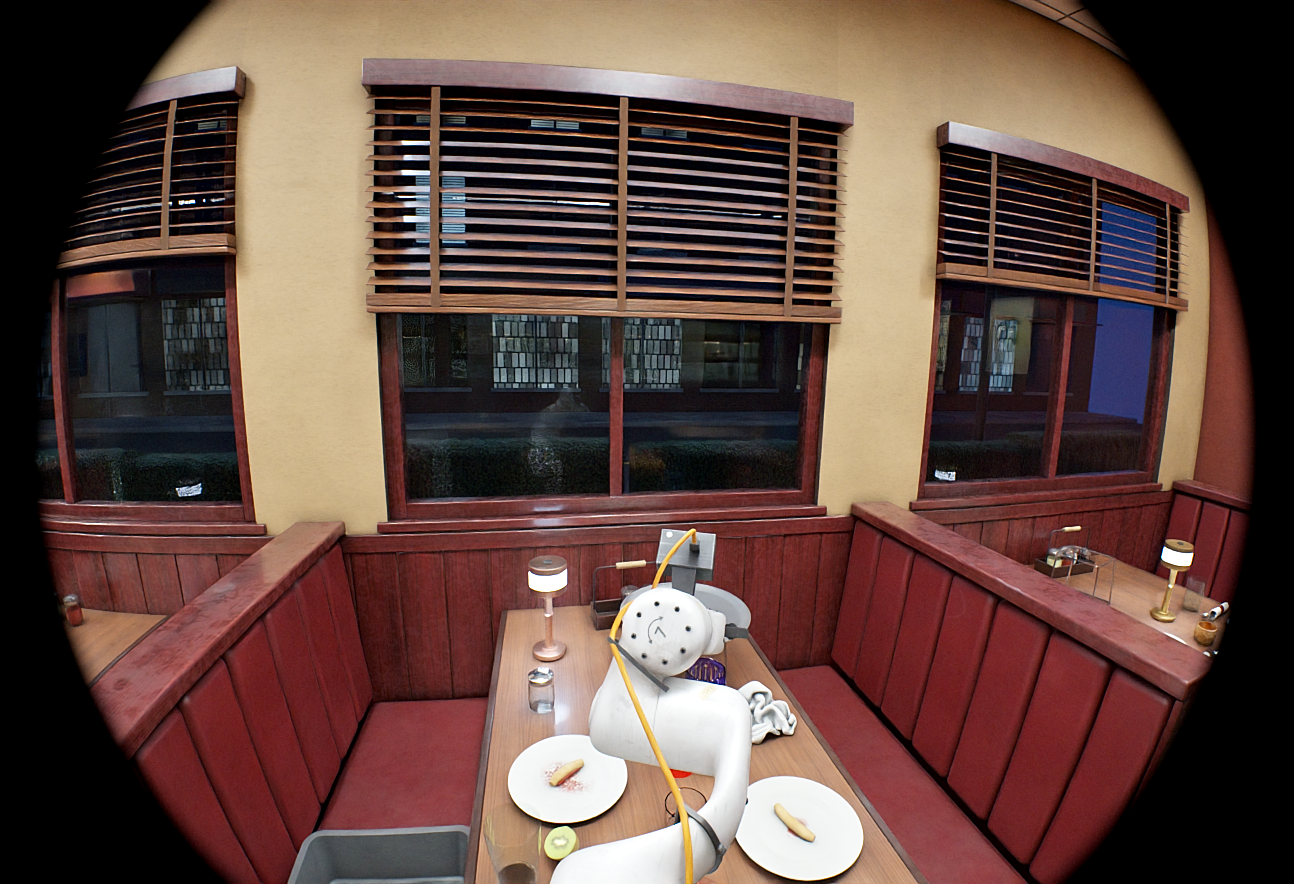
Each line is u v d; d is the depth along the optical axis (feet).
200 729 2.580
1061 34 5.602
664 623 1.480
